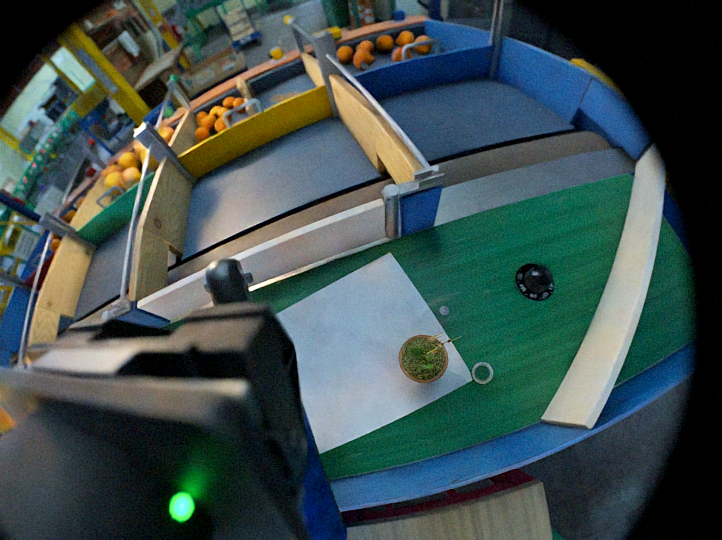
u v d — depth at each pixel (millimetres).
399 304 369
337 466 327
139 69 2222
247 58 3293
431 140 503
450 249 370
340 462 328
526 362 293
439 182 298
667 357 216
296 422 81
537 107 453
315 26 3124
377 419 331
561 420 220
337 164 560
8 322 795
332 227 349
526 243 335
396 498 214
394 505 1077
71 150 3688
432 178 290
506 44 435
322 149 606
